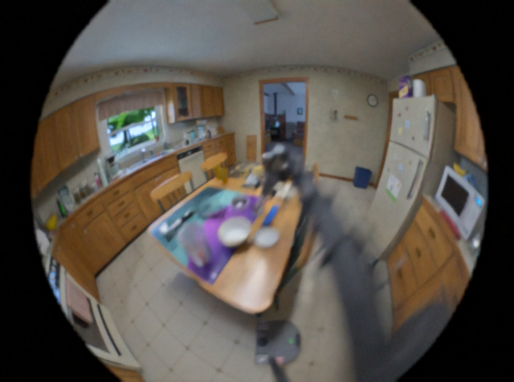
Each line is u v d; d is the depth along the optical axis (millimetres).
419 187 508
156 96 1572
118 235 974
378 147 2024
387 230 907
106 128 944
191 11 408
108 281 578
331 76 1864
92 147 646
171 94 1690
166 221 688
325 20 569
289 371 304
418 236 458
